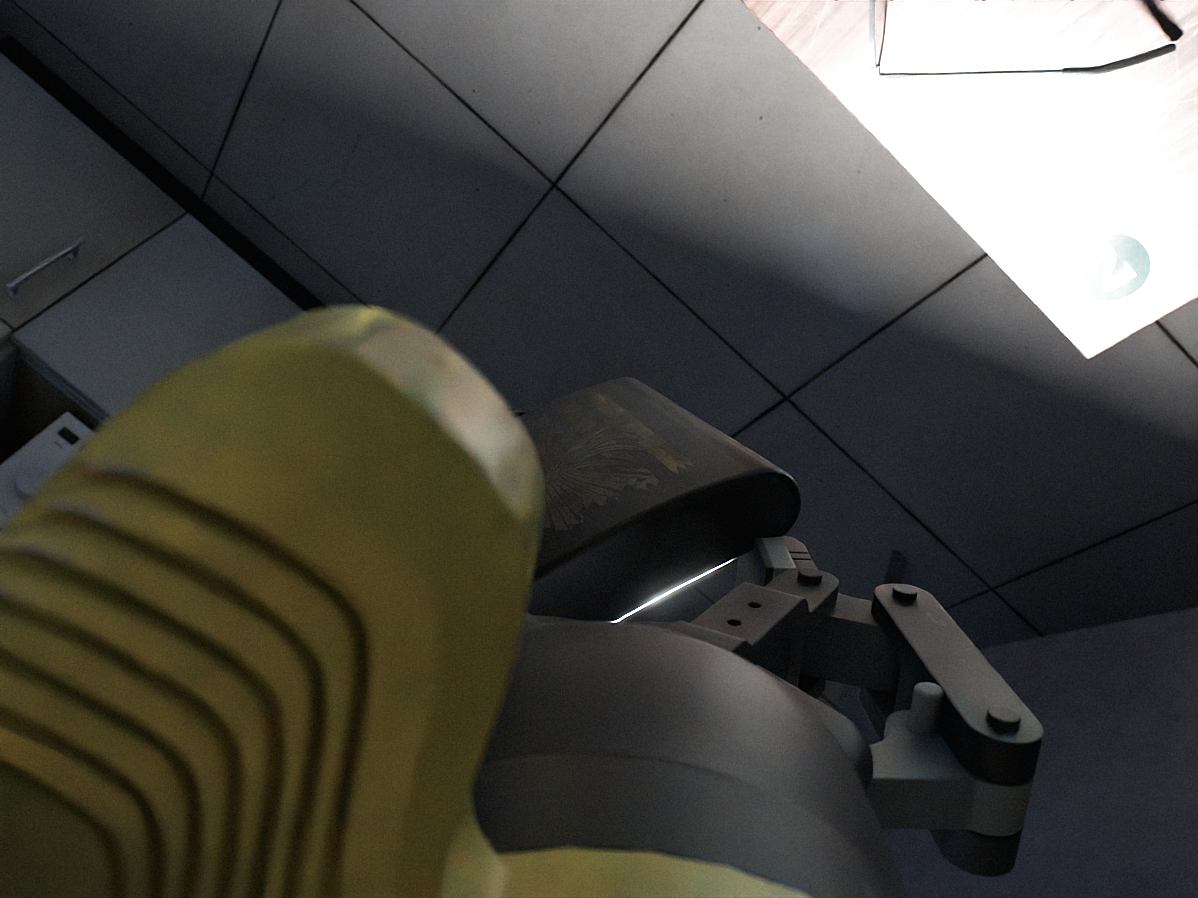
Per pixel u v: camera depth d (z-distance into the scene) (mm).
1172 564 1541
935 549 1720
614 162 1483
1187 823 1004
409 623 51
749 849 81
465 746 56
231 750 55
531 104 1475
